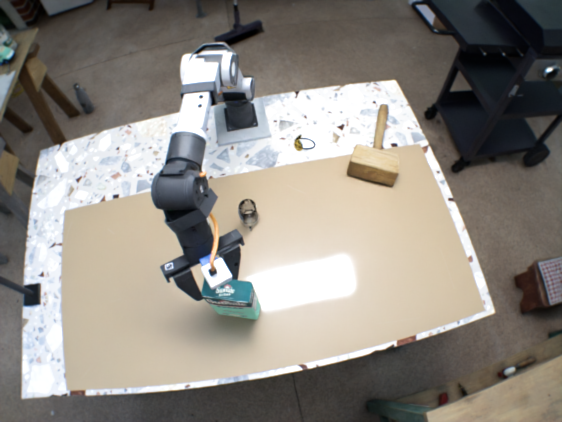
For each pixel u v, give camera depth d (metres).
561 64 1.111
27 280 0.813
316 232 0.872
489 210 1.764
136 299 0.798
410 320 0.773
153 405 1.359
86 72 2.302
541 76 1.166
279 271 0.830
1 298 1.547
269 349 0.751
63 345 0.739
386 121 0.999
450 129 1.841
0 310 1.517
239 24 2.241
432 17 2.308
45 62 2.419
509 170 1.879
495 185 1.833
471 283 0.806
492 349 1.442
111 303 0.792
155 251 0.852
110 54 2.378
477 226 1.723
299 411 1.361
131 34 2.481
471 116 1.858
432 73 2.224
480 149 1.754
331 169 0.951
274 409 1.366
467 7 1.168
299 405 1.377
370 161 0.884
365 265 0.834
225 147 0.989
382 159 0.889
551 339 1.256
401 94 1.080
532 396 0.690
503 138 1.793
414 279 0.816
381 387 1.398
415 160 0.964
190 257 0.577
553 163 1.910
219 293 0.630
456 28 1.088
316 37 2.375
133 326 0.769
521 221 1.732
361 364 1.446
